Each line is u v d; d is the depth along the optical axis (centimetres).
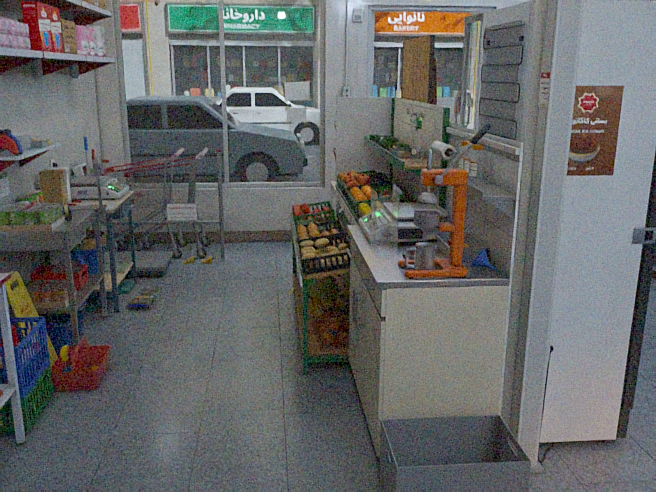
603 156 265.0
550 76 240.1
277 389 354.7
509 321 280.8
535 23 248.8
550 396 292.3
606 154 264.9
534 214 256.8
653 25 253.0
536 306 263.4
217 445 301.1
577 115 259.6
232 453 294.8
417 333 262.5
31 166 440.8
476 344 266.1
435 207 333.2
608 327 285.8
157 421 321.5
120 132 622.9
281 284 530.7
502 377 271.2
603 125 261.6
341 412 331.0
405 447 270.1
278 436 308.8
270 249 635.7
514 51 269.2
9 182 402.9
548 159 247.7
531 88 255.2
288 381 363.9
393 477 240.7
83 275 431.6
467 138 305.3
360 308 318.8
